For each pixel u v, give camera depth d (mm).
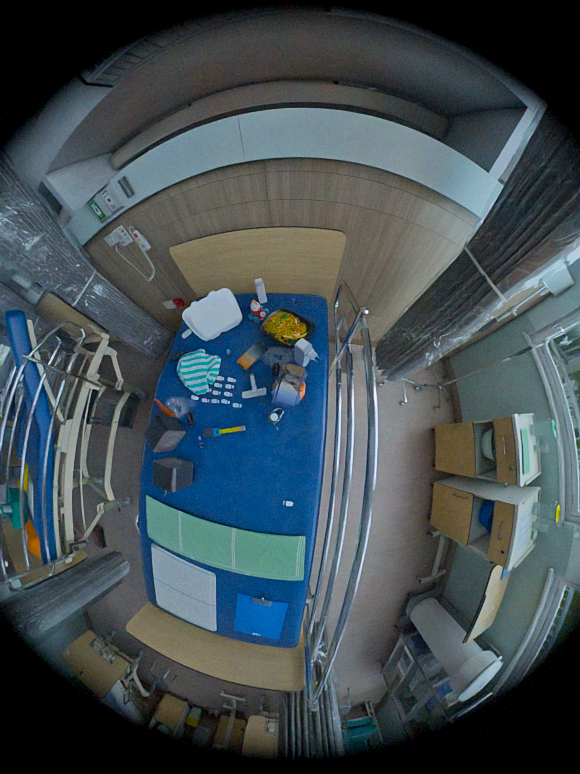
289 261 629
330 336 1417
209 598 256
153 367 1432
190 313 442
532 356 408
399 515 930
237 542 372
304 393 559
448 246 406
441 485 848
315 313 706
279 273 702
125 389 1020
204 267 641
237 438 519
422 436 1167
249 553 358
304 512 431
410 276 657
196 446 501
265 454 504
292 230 475
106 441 1099
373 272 709
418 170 176
